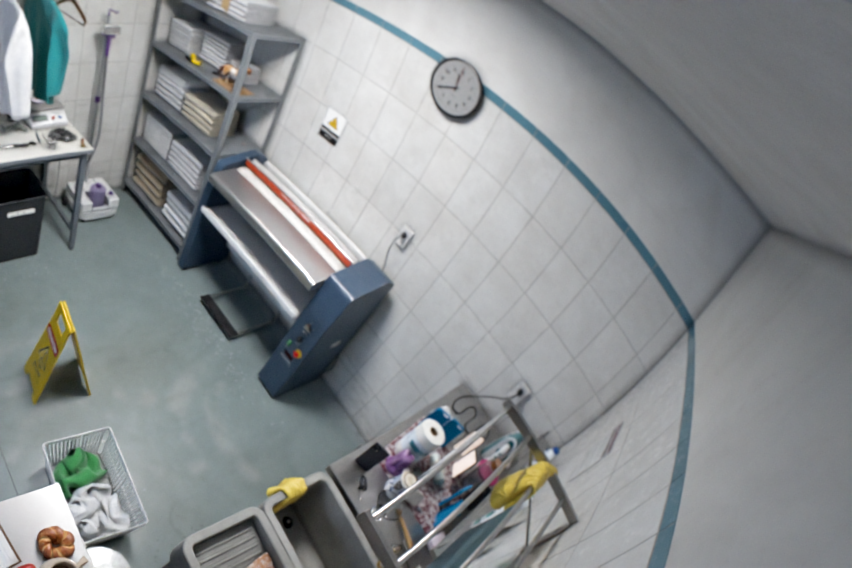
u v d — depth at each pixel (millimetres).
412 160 1949
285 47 2462
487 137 1491
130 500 2530
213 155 2888
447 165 1760
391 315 2369
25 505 1433
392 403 2487
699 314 591
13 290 3393
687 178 523
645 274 861
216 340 3200
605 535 497
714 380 331
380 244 2319
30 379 2964
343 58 2108
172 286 3483
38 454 2675
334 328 2364
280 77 2601
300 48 2331
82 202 3709
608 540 470
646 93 588
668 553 243
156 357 3096
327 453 2706
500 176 1495
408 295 2221
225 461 2673
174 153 3398
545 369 1478
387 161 2102
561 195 1209
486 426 854
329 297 2289
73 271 3527
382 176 2166
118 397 2910
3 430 2755
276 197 2675
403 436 1771
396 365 2407
